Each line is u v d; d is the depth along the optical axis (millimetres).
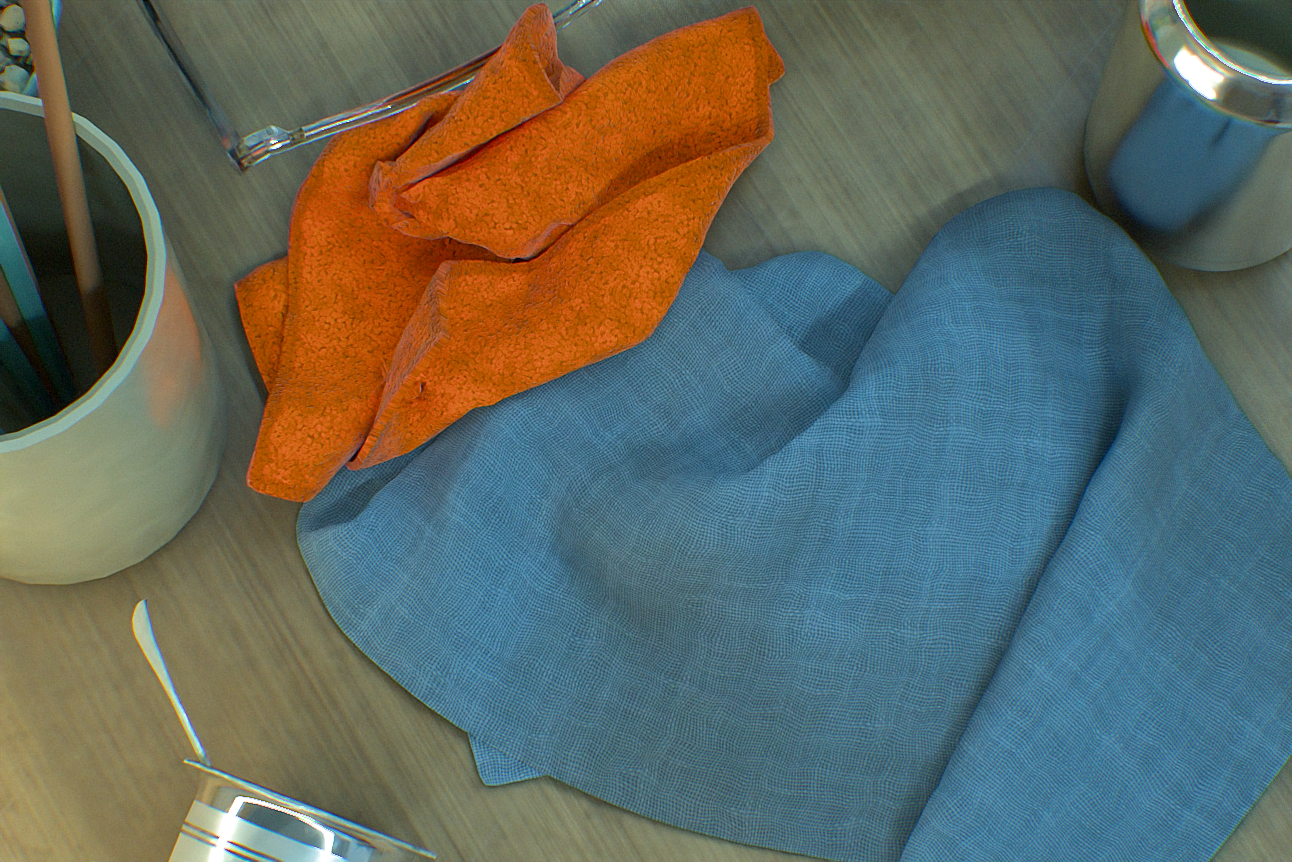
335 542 820
